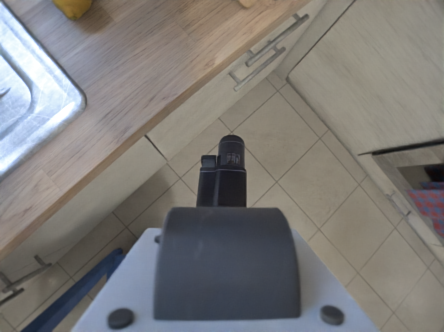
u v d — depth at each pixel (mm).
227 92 772
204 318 59
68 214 527
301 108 1327
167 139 682
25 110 289
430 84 665
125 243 1134
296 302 60
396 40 654
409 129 832
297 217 1271
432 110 714
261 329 56
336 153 1336
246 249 66
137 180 856
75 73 298
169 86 315
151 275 78
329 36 820
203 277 61
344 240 1300
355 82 877
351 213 1319
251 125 1276
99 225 1124
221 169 238
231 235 69
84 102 295
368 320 59
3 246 269
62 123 287
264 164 1269
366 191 1345
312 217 1283
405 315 1319
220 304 59
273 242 67
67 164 288
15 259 488
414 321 1325
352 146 1164
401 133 872
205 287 60
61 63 296
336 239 1293
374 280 1307
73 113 290
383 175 1128
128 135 302
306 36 902
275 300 60
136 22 315
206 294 60
